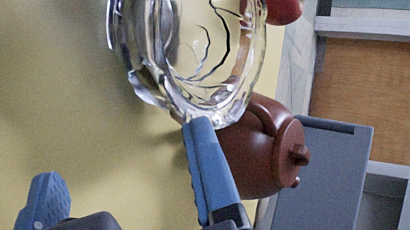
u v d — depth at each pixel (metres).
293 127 0.406
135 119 0.339
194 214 0.426
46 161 0.270
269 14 0.444
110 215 0.102
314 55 2.891
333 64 2.832
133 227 0.350
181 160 0.398
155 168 0.367
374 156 2.619
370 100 2.676
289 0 0.432
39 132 0.263
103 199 0.318
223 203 0.128
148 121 0.352
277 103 0.417
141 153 0.349
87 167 0.301
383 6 2.609
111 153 0.320
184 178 0.405
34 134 0.260
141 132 0.347
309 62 2.821
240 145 0.388
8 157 0.245
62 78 0.274
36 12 0.250
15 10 0.237
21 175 0.254
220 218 0.122
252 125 0.391
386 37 2.647
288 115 0.414
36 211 0.155
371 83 2.686
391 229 1.729
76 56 0.282
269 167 0.390
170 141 0.380
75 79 0.283
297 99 2.704
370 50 2.713
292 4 0.435
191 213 0.422
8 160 0.245
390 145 2.576
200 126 0.166
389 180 1.600
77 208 0.297
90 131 0.300
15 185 0.251
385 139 2.597
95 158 0.307
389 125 2.594
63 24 0.269
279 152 0.387
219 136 0.395
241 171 0.391
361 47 2.746
